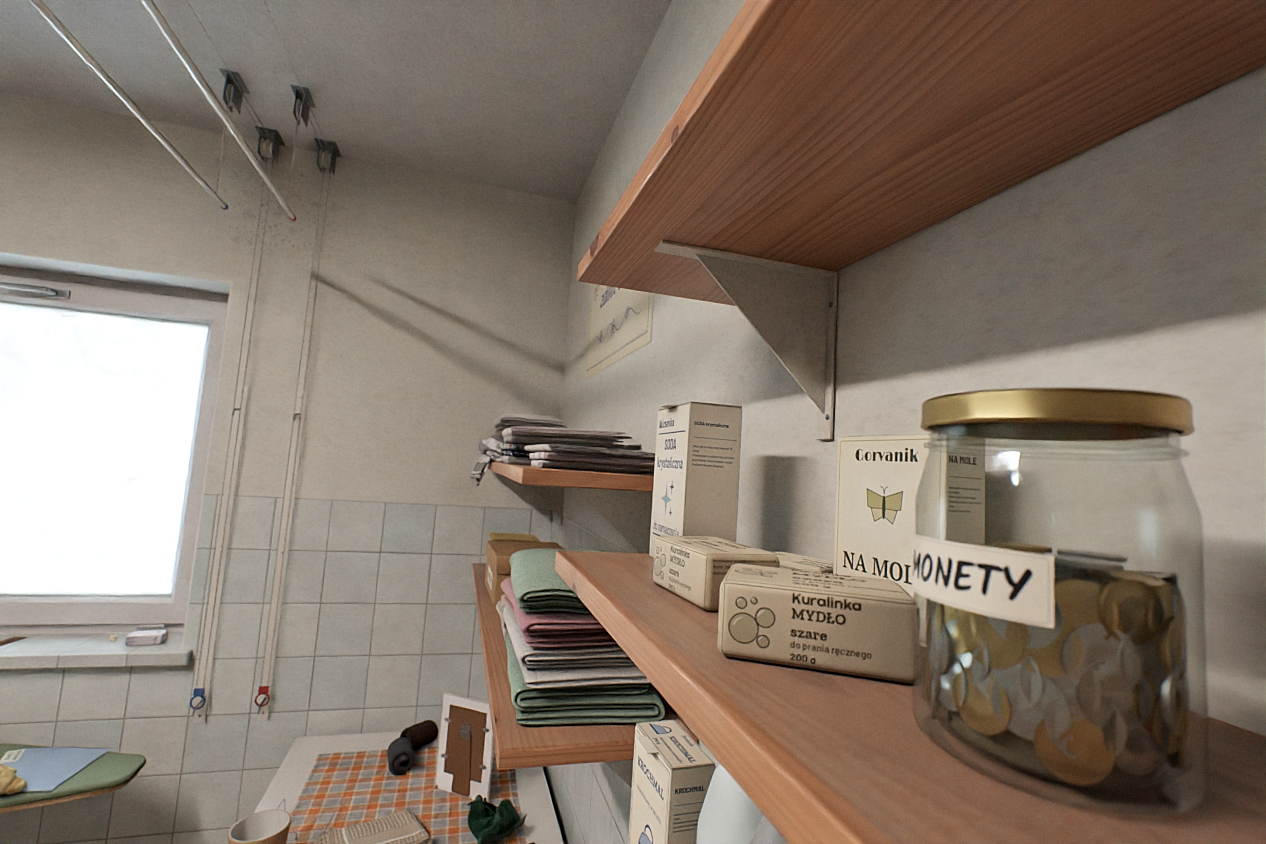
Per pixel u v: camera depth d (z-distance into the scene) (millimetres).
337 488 1812
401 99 1557
